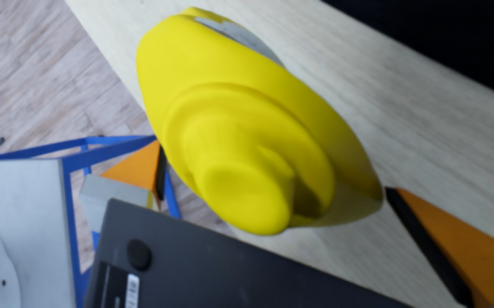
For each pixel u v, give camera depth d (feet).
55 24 6.135
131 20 1.860
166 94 0.380
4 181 2.223
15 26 6.947
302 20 1.368
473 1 1.147
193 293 0.236
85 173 4.202
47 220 1.921
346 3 1.297
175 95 0.367
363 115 1.212
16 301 1.898
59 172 1.952
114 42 1.896
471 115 1.104
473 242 0.288
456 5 1.161
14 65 6.621
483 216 1.062
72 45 5.704
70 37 5.787
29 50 6.435
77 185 4.935
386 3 1.241
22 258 1.975
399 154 1.154
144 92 0.424
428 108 1.145
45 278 1.847
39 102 5.876
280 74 0.334
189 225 0.274
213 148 0.261
